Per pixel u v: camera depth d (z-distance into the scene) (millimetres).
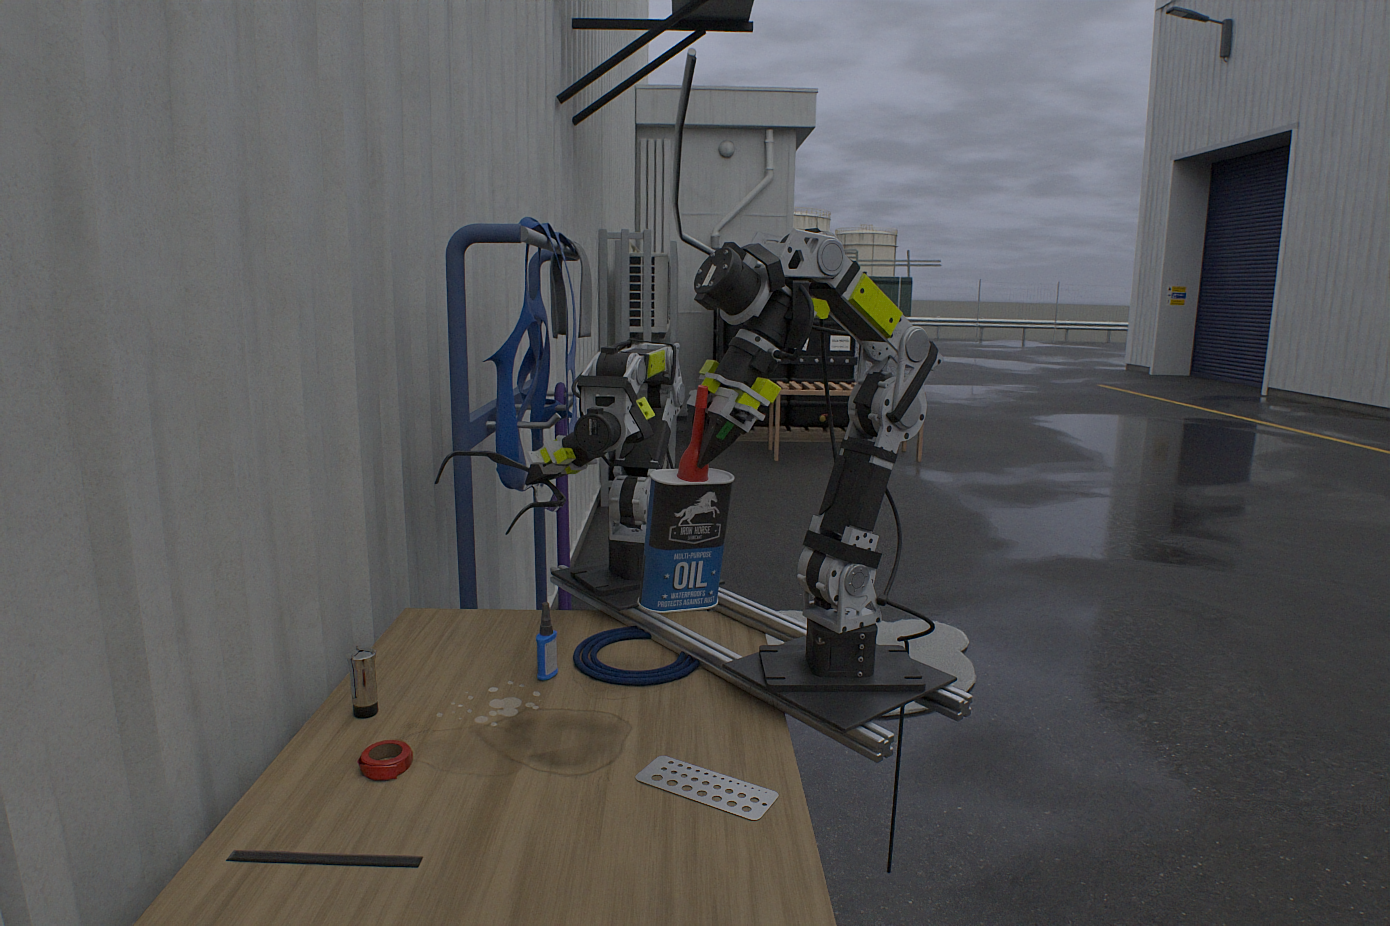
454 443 1490
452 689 1155
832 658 1100
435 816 869
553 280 2001
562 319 2188
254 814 859
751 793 920
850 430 1118
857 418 1106
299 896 742
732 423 927
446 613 1429
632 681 1174
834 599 1077
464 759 980
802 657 1168
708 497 980
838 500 1104
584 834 846
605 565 1552
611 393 1310
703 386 962
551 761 981
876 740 981
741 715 1098
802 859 812
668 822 869
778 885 775
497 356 1636
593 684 1179
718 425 932
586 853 817
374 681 1070
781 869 798
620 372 1332
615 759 988
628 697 1143
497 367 1658
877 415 1070
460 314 1445
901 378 1063
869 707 1047
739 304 932
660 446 1496
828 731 1042
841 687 1087
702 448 958
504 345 1633
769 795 917
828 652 1100
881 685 1088
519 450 1635
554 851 819
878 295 1020
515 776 948
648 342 1517
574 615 1432
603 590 1421
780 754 1004
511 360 1647
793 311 949
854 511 1072
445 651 1277
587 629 1373
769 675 1111
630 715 1094
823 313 997
